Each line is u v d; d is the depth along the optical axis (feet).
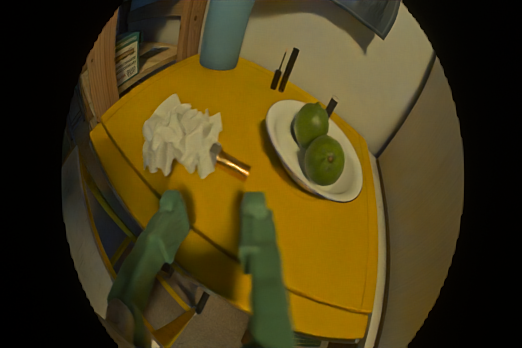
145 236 0.244
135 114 0.639
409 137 0.887
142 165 0.526
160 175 0.540
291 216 0.644
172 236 0.295
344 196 0.614
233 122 0.828
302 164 0.813
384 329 0.417
